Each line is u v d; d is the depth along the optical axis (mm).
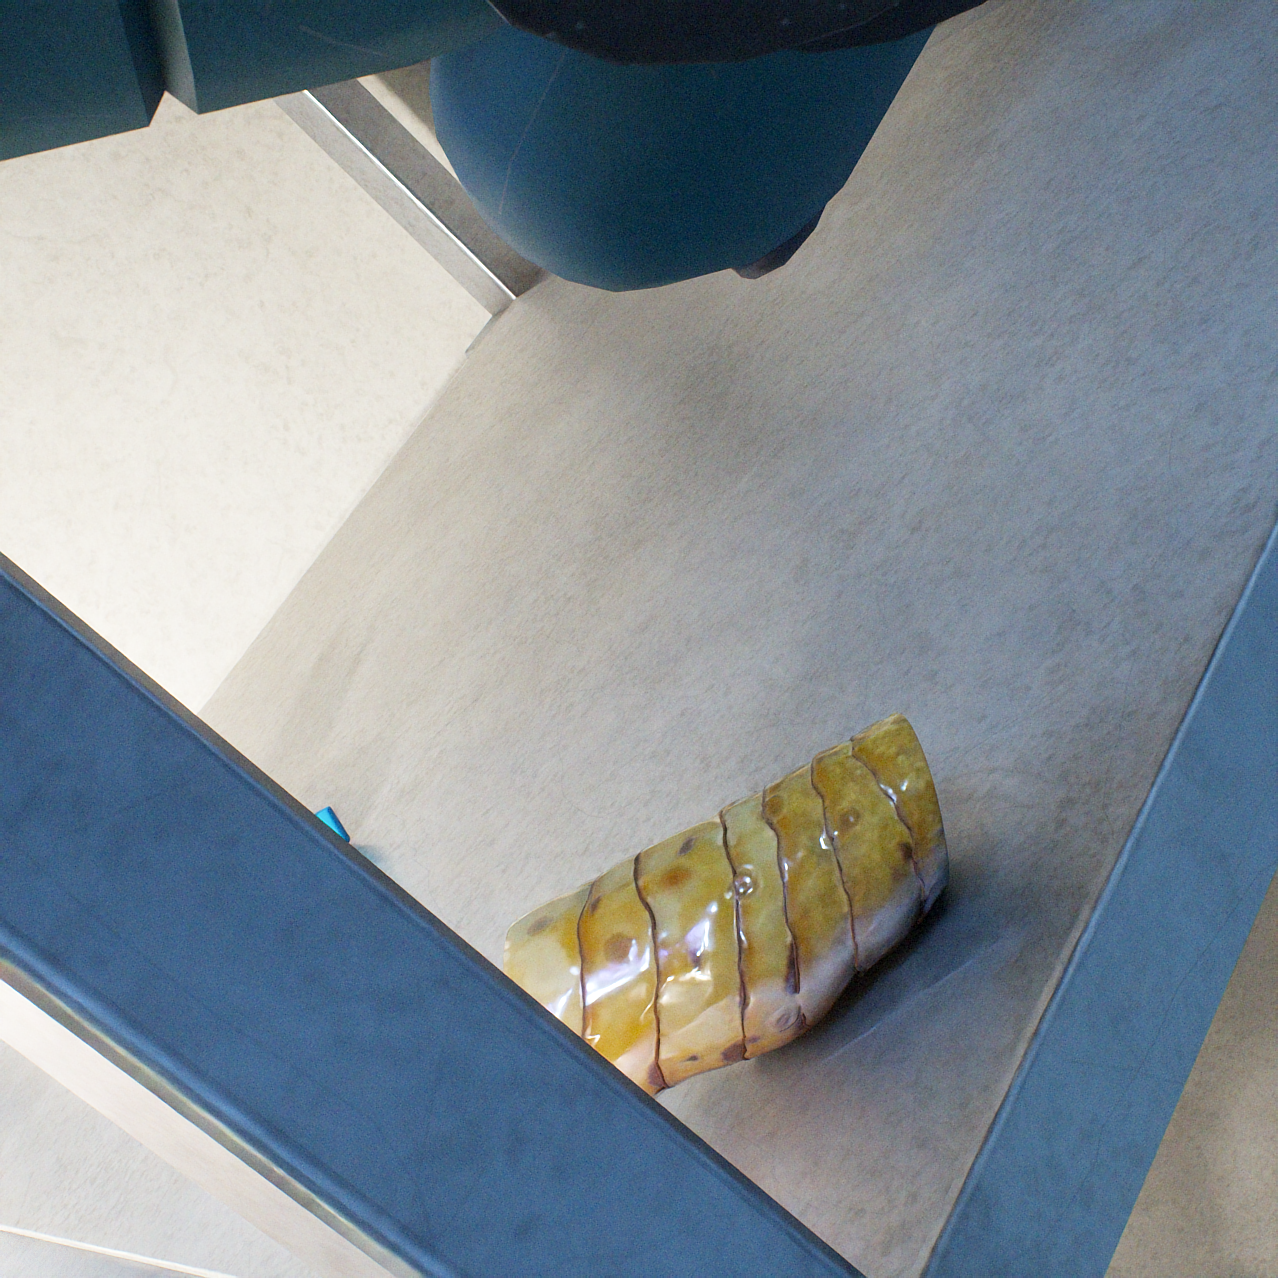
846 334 533
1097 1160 239
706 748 417
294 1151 159
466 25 74
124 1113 168
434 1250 163
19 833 151
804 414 514
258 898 160
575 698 492
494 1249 166
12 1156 566
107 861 154
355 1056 162
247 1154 159
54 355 871
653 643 480
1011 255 485
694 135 136
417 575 684
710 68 131
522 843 453
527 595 578
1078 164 495
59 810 153
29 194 875
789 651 420
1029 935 291
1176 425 365
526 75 137
